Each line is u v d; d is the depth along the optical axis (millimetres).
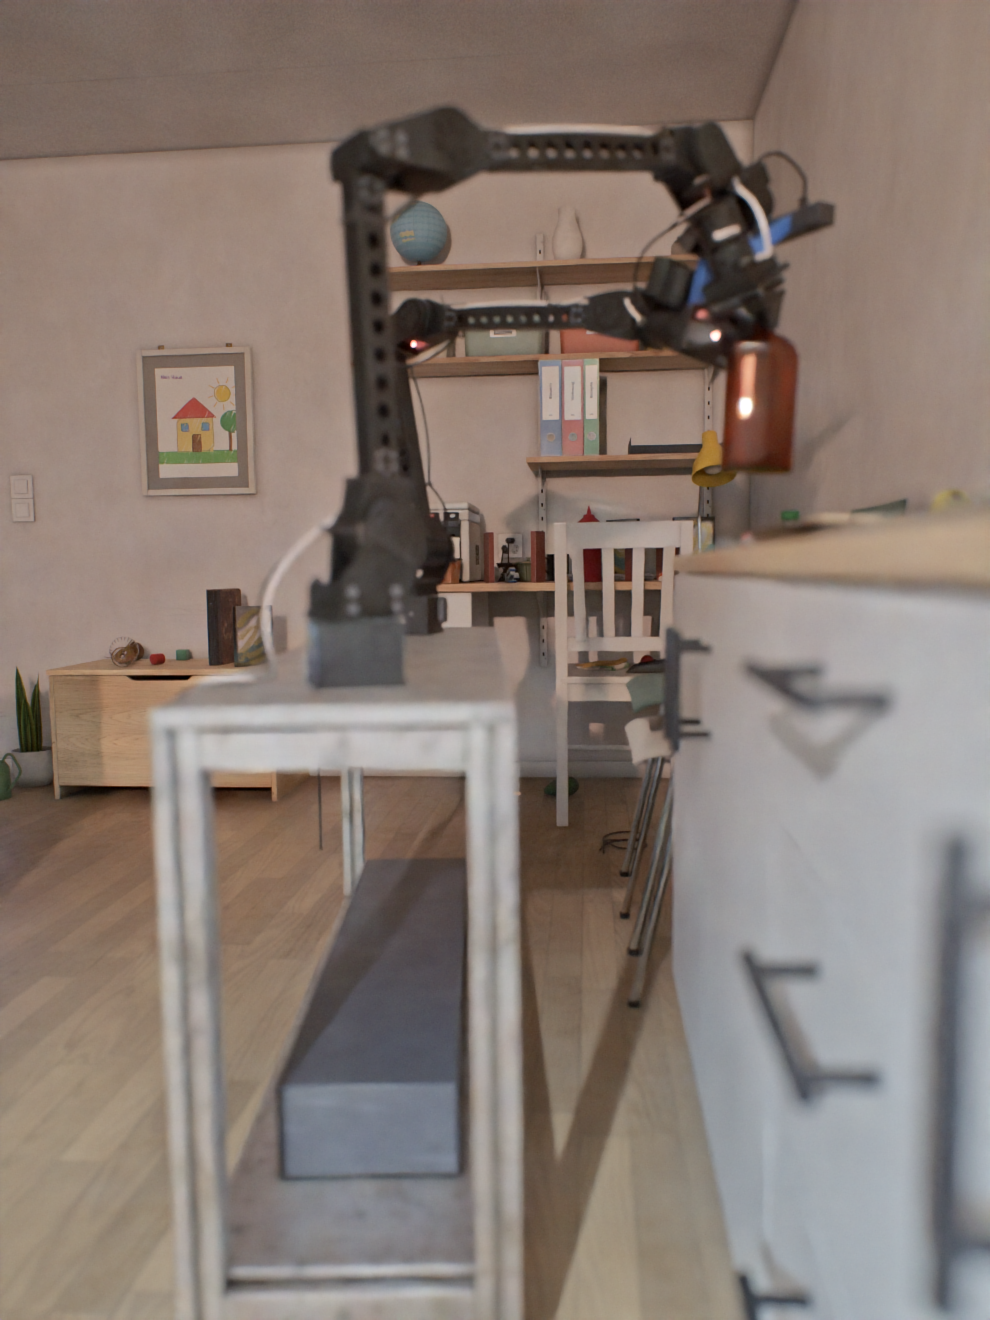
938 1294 270
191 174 3711
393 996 1262
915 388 1793
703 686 1177
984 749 342
